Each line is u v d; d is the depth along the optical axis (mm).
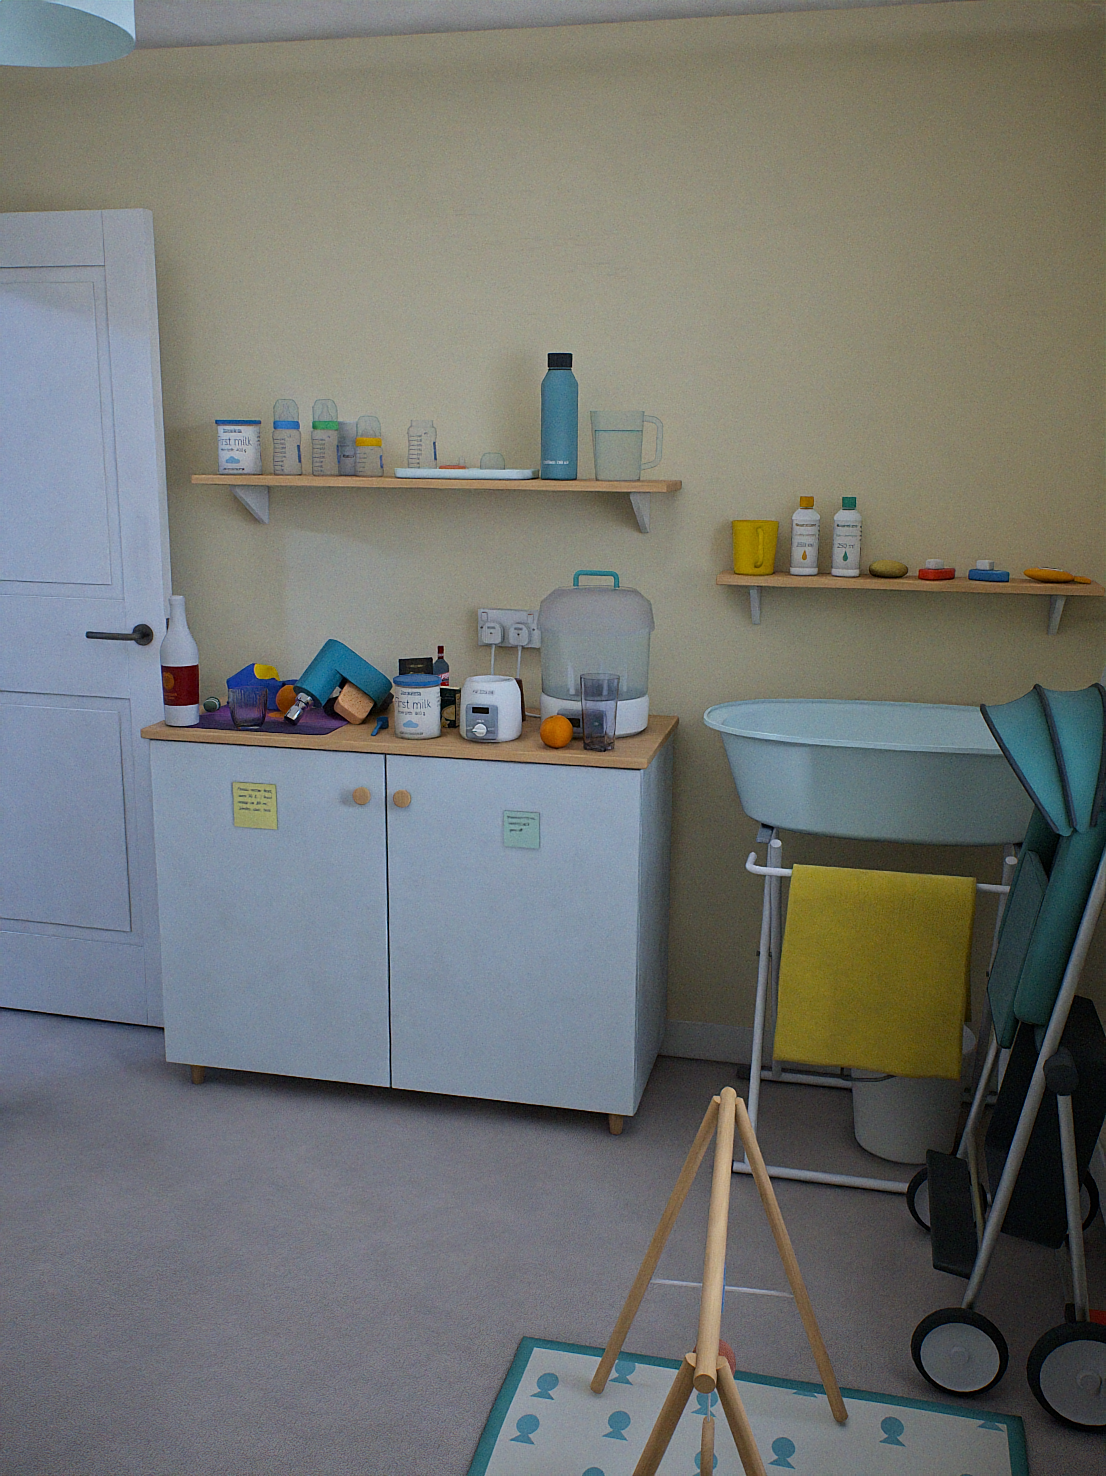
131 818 3435
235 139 3206
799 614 3128
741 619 3160
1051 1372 2124
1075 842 2048
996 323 2916
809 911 2648
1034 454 2950
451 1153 2934
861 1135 2964
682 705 3231
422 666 3175
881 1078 2832
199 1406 2168
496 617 3256
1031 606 3012
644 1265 2122
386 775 2925
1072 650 3011
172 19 2980
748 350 3040
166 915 3112
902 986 2640
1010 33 2804
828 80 2897
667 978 3375
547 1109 3130
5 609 3405
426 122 3100
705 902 3314
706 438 3098
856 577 2999
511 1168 2876
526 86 3036
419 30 3038
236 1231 2642
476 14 2920
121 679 3359
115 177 3289
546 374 3008
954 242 2904
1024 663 3039
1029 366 2918
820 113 2913
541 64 3020
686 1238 2631
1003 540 2998
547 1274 2514
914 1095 2854
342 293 3221
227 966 3103
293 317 3259
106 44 1661
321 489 3327
